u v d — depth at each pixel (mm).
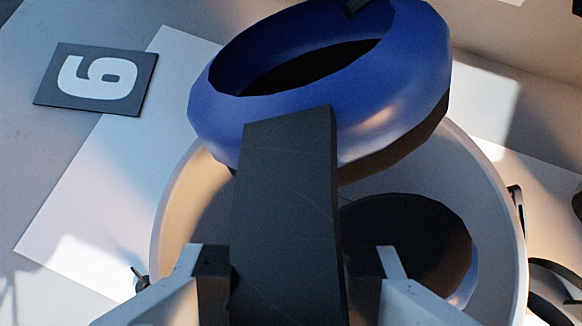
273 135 118
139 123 609
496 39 602
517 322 278
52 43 666
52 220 558
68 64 645
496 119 605
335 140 114
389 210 248
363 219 251
